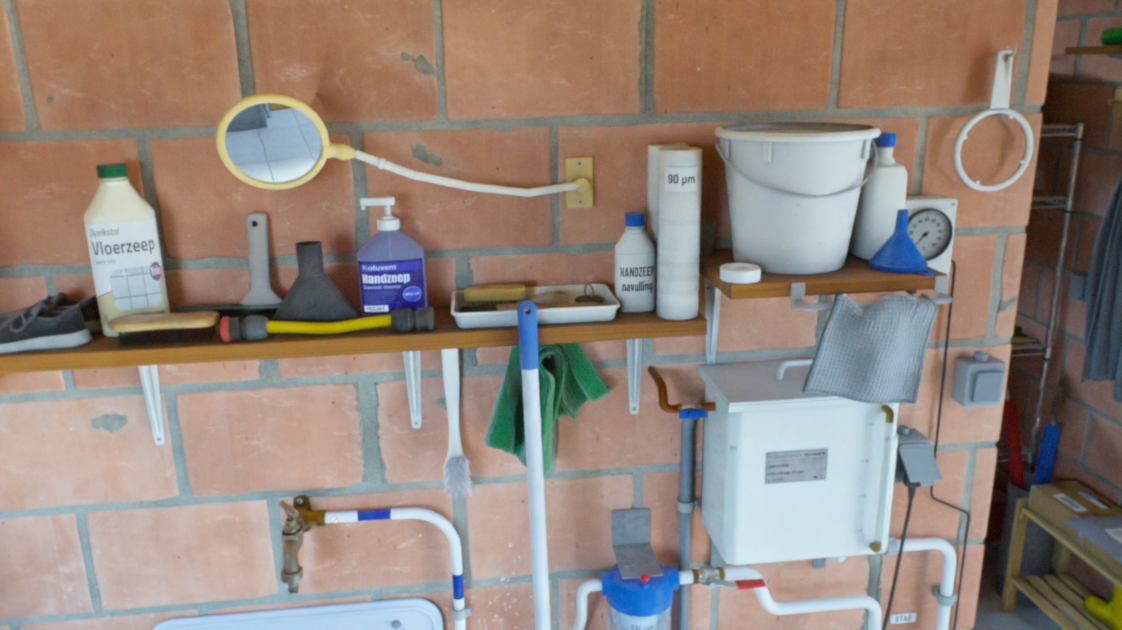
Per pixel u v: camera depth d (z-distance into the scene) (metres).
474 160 1.296
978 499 1.569
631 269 1.272
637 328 1.240
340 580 1.466
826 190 1.145
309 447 1.391
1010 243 1.437
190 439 1.364
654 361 1.424
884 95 1.342
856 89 1.334
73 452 1.350
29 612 1.416
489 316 1.223
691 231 1.219
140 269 1.213
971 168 1.392
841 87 1.331
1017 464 2.811
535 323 1.198
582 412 1.431
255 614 1.450
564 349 1.359
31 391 1.317
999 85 1.332
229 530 1.416
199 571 1.430
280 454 1.389
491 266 1.345
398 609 1.472
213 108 1.234
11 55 1.184
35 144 1.219
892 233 1.254
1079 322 2.714
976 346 1.486
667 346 1.417
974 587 1.623
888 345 1.137
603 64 1.280
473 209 1.316
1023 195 1.415
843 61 1.320
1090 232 2.647
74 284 1.278
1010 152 1.392
